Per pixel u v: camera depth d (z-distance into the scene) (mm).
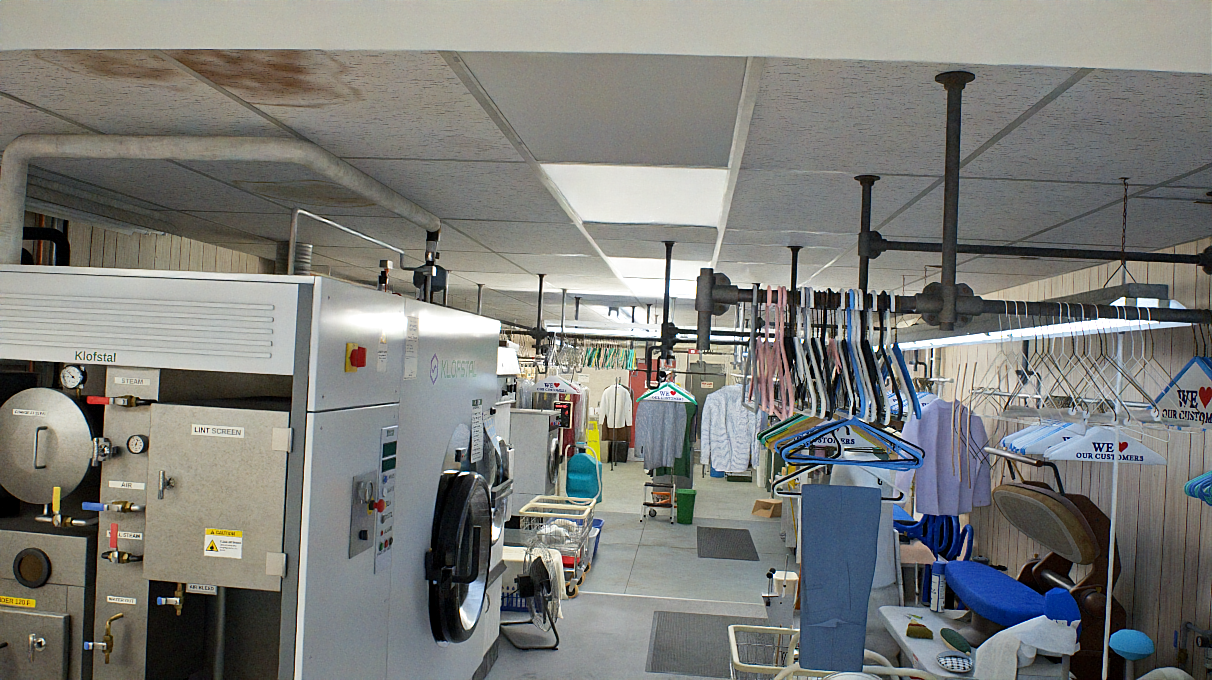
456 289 8421
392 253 5680
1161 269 3875
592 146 2626
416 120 2414
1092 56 347
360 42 378
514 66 1939
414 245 5209
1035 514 3964
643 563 9098
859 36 343
